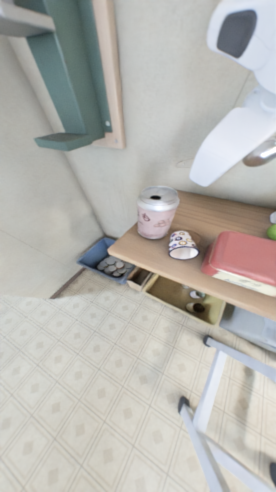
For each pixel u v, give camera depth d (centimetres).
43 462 52.7
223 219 32.2
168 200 18.0
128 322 83.5
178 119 27.5
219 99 23.0
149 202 18.6
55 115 38.2
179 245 21.6
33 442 55.7
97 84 26.5
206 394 51.2
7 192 41.4
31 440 56.1
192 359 71.8
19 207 46.3
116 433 56.9
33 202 49.2
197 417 48.2
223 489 31.2
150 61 22.7
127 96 27.9
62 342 77.5
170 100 25.7
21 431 57.6
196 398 62.9
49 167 47.5
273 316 18.9
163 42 20.6
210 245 24.9
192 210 34.7
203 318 76.0
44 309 89.1
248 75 19.9
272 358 71.6
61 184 54.4
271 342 46.4
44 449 54.6
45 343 77.3
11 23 16.3
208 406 49.3
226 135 14.4
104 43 22.0
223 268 17.6
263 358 71.6
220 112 24.3
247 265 17.2
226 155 14.9
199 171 18.6
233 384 65.6
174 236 24.5
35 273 67.7
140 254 25.9
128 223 73.9
